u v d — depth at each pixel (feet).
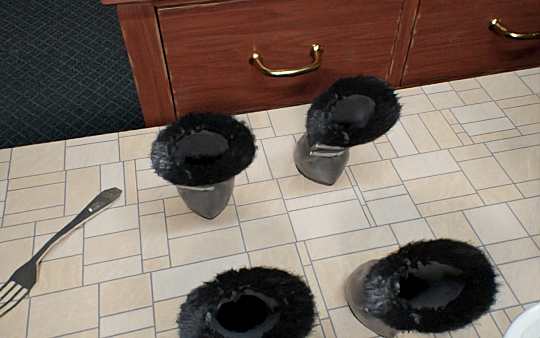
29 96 6.079
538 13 2.639
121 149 1.894
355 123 1.596
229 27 2.263
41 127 5.728
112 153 1.880
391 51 2.580
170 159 1.334
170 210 1.705
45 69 6.428
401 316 1.063
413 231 1.656
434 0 2.426
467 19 2.554
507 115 2.036
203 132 1.360
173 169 1.329
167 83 2.395
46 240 1.624
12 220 1.676
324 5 2.300
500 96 2.114
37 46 6.750
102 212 1.698
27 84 6.226
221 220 1.678
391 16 2.430
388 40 2.526
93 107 5.963
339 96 1.422
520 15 2.619
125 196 1.744
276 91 2.583
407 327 1.065
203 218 1.683
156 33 2.202
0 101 6.012
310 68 2.355
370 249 1.607
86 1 7.512
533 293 1.514
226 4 2.183
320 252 1.598
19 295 1.498
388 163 1.857
